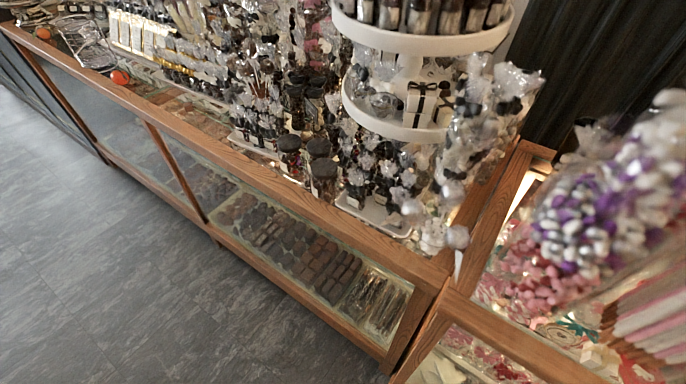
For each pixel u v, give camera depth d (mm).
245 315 1589
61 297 1643
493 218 737
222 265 1776
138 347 1484
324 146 796
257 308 1614
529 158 881
